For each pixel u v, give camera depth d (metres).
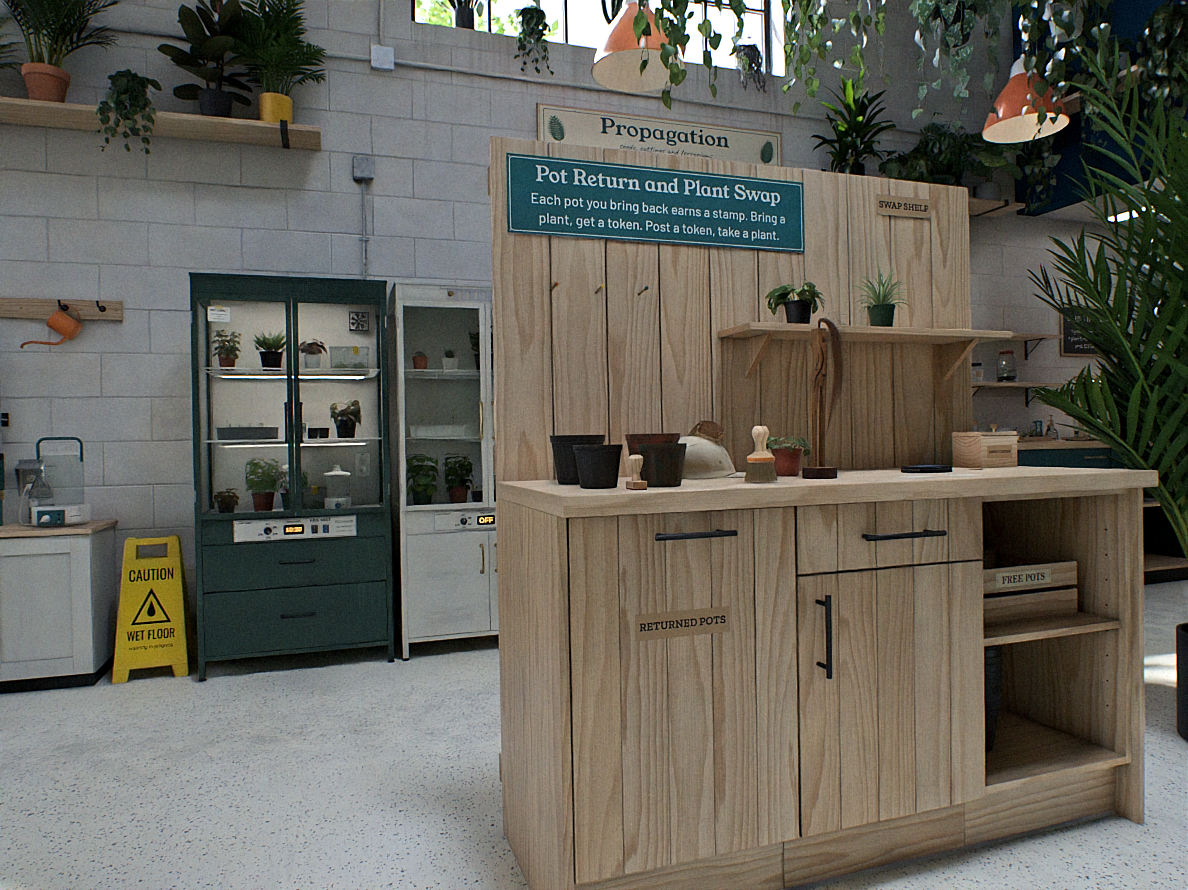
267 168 3.814
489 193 1.979
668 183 2.111
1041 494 1.850
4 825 2.034
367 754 2.488
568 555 1.463
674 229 2.116
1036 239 5.368
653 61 3.663
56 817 2.078
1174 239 2.272
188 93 3.633
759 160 4.635
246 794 2.210
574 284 2.029
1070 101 4.675
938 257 2.400
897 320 2.350
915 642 1.708
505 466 1.971
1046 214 5.316
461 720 2.783
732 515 1.566
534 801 1.657
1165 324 2.276
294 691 3.142
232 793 2.217
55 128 3.527
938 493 1.679
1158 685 2.988
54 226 3.527
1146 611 4.220
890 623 1.687
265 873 1.795
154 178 3.657
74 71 3.551
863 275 2.312
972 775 1.759
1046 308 5.395
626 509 1.452
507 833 1.924
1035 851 1.822
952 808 1.822
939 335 2.190
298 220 3.859
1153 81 4.128
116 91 3.376
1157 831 1.894
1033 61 3.373
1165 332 2.476
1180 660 2.455
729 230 2.169
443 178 4.085
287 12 3.579
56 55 3.393
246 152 3.784
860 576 1.663
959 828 1.829
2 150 3.462
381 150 3.986
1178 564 4.985
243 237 3.780
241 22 3.558
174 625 3.391
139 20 3.635
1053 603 1.989
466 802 2.143
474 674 3.336
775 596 1.597
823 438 1.827
